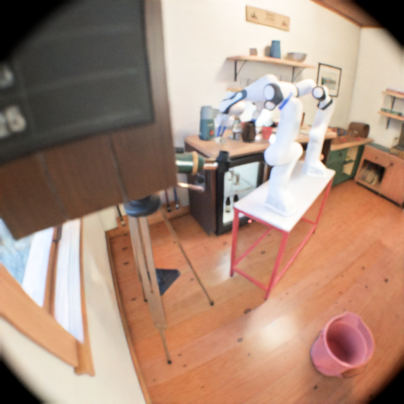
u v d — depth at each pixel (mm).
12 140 159
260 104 1588
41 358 306
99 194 246
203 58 1614
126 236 2129
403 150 2130
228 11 1447
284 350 1146
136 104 215
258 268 1737
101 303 967
